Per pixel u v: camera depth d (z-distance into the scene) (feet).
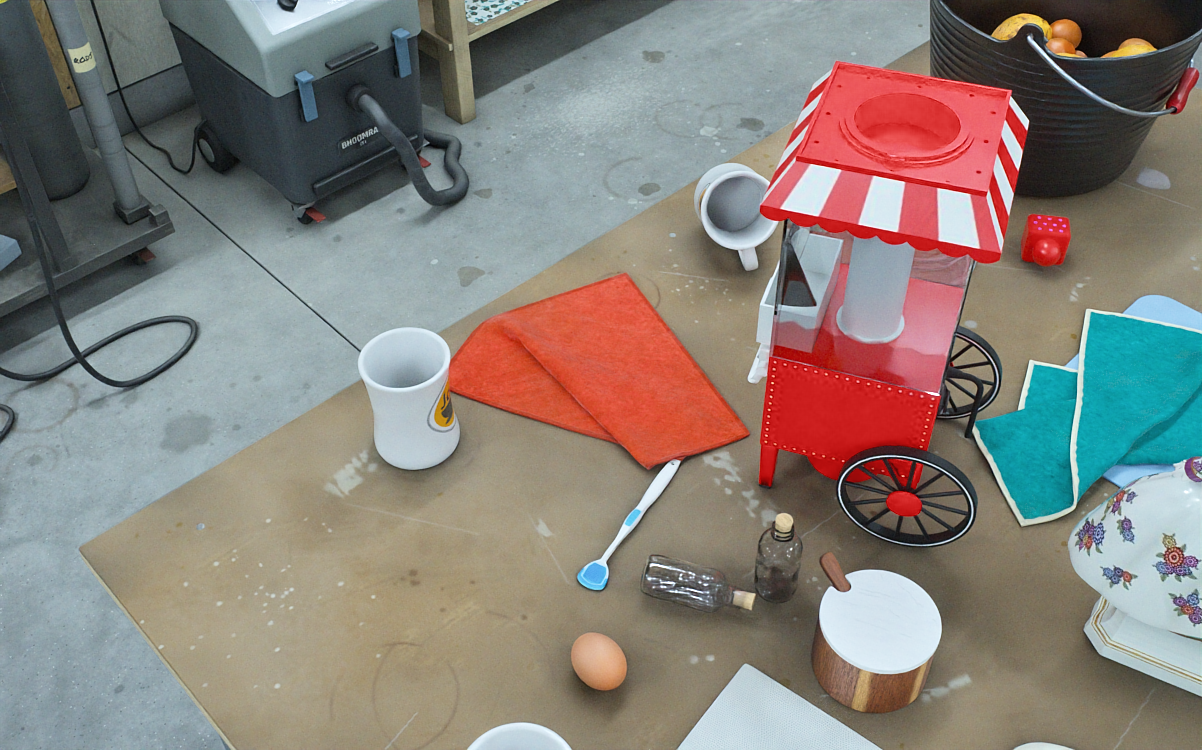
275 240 9.248
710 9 11.510
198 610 3.816
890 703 3.489
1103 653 3.627
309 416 4.381
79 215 8.786
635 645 3.698
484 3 10.165
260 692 3.612
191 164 9.669
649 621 3.756
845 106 3.337
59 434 7.912
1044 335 4.596
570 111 10.373
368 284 8.876
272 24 8.169
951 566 3.876
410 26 8.816
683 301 4.767
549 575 3.882
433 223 9.353
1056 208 5.124
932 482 3.711
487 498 4.104
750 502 4.070
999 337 4.593
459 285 8.848
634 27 11.310
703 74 10.732
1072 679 3.589
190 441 7.847
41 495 7.560
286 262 9.066
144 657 6.743
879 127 3.419
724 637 3.711
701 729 3.494
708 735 3.481
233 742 3.502
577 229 9.268
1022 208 5.128
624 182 9.666
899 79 3.443
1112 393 4.313
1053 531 3.963
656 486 4.093
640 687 3.599
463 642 3.717
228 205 9.560
